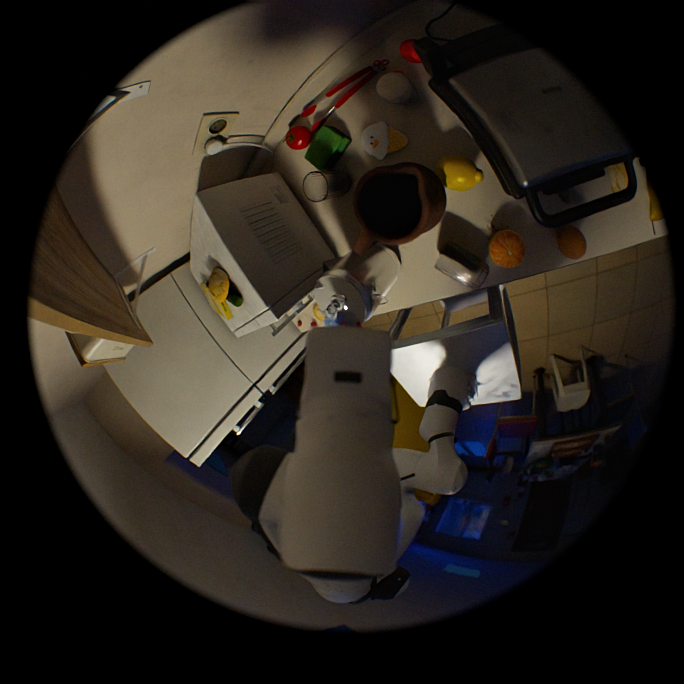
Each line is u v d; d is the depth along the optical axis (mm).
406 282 471
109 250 204
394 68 165
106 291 185
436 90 155
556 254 231
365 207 256
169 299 530
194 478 756
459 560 1007
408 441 1294
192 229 362
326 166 359
